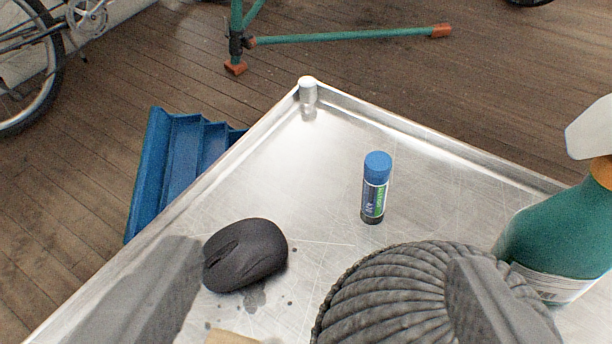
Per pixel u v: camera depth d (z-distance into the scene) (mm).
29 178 1562
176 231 454
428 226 441
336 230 444
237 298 403
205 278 399
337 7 2189
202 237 448
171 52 2018
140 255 436
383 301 246
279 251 401
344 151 513
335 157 508
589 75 1748
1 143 1688
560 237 310
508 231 348
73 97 1846
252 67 1909
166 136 1396
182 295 105
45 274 1308
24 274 1312
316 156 511
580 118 256
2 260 1348
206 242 418
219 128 1507
